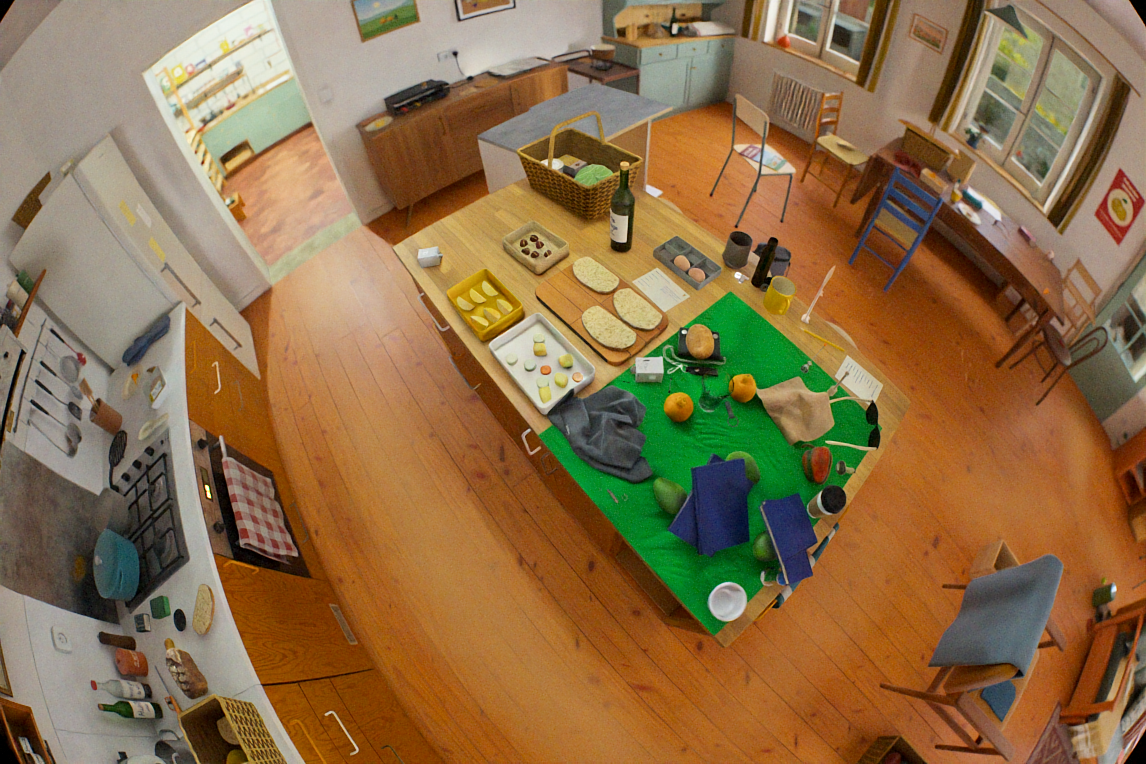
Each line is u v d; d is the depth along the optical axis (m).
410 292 2.500
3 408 0.289
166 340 1.328
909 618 1.326
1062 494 1.393
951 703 0.754
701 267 1.248
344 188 2.682
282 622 1.007
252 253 2.492
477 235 1.385
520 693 1.367
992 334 2.128
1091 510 1.230
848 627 1.373
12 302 0.456
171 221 1.743
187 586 0.792
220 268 2.259
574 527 1.734
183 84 2.850
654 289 1.211
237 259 2.328
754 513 0.861
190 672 0.603
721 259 1.271
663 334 1.126
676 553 0.831
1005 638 0.642
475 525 1.753
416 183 2.595
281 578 1.185
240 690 0.652
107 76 0.740
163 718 0.520
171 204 1.675
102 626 0.559
